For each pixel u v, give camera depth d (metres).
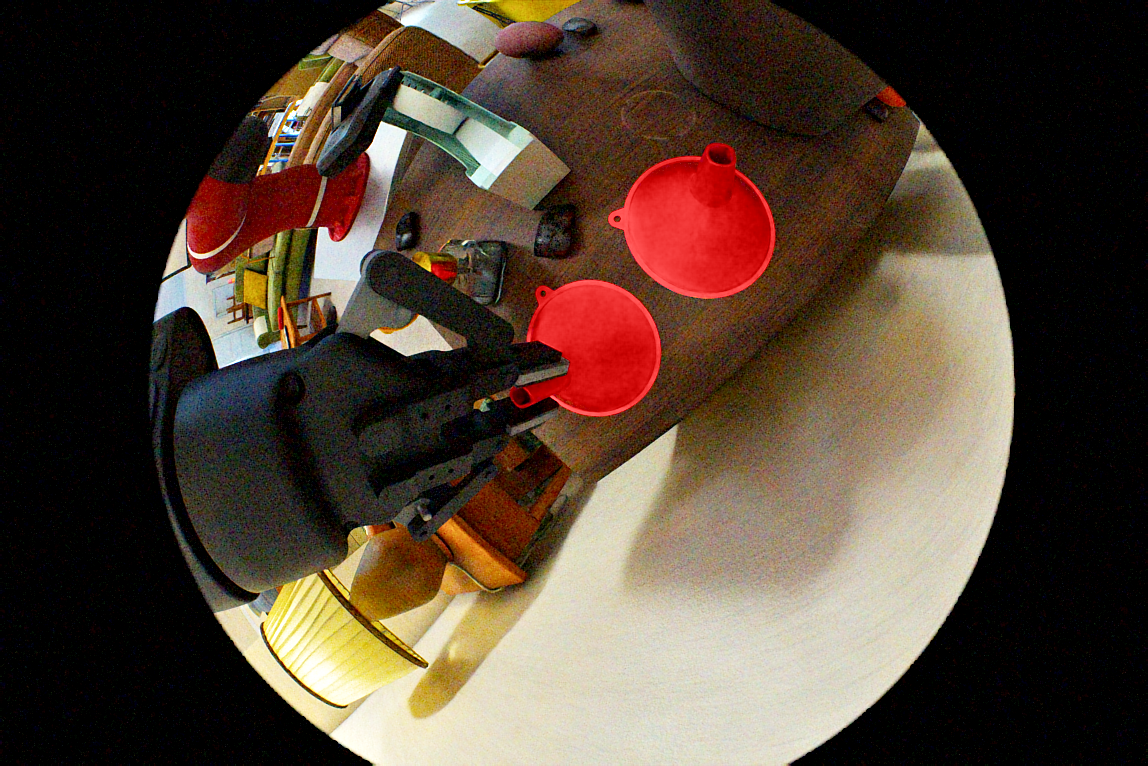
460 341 0.272
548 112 0.159
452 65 0.304
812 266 0.142
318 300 1.420
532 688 0.134
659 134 0.144
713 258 0.142
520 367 0.119
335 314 1.316
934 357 0.065
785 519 0.136
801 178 0.117
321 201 0.238
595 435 0.253
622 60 0.113
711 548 0.176
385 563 0.272
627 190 0.172
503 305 0.241
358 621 0.148
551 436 0.271
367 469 0.070
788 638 0.063
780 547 0.122
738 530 0.168
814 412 0.183
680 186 0.111
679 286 0.184
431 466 0.088
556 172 0.170
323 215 0.265
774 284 0.160
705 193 0.094
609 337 0.179
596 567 0.282
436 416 0.081
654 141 0.149
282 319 0.931
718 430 0.325
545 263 0.215
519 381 0.116
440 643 0.330
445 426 0.112
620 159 0.163
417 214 0.239
